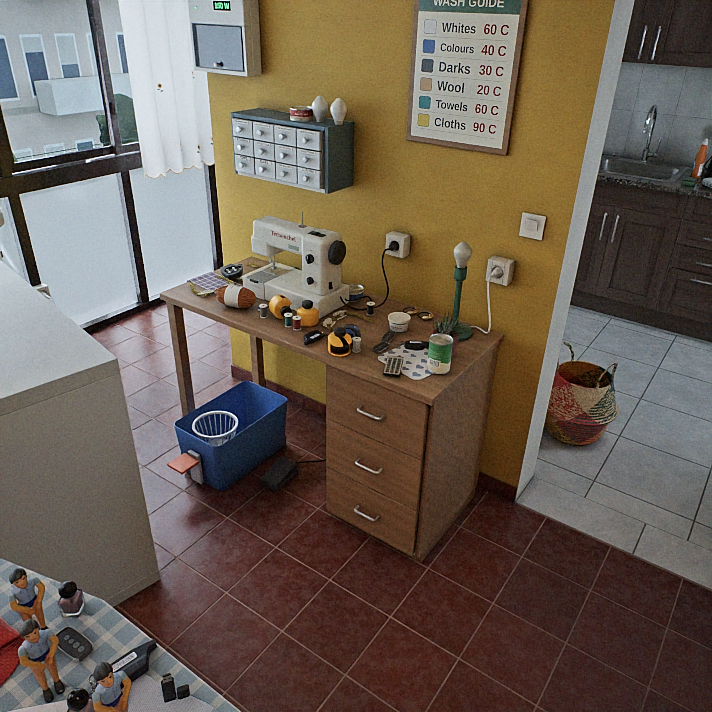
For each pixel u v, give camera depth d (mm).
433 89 2052
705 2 3322
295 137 2254
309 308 2218
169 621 2041
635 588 2198
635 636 2031
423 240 2323
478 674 1904
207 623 2038
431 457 2024
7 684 936
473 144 2047
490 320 2138
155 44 3440
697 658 1967
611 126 4121
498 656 1958
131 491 1952
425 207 2262
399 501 2143
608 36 1717
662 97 3887
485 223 2149
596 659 1958
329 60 2252
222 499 2541
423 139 2145
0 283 2166
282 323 2256
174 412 3063
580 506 2551
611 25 1710
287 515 2471
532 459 2594
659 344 3790
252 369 3066
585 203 2050
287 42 2326
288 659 1933
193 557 2276
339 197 2471
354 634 2015
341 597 2138
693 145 3892
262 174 2419
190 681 947
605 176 3680
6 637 978
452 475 2263
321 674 1893
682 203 3535
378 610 2098
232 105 2606
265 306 2272
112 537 1969
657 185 3537
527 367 2279
